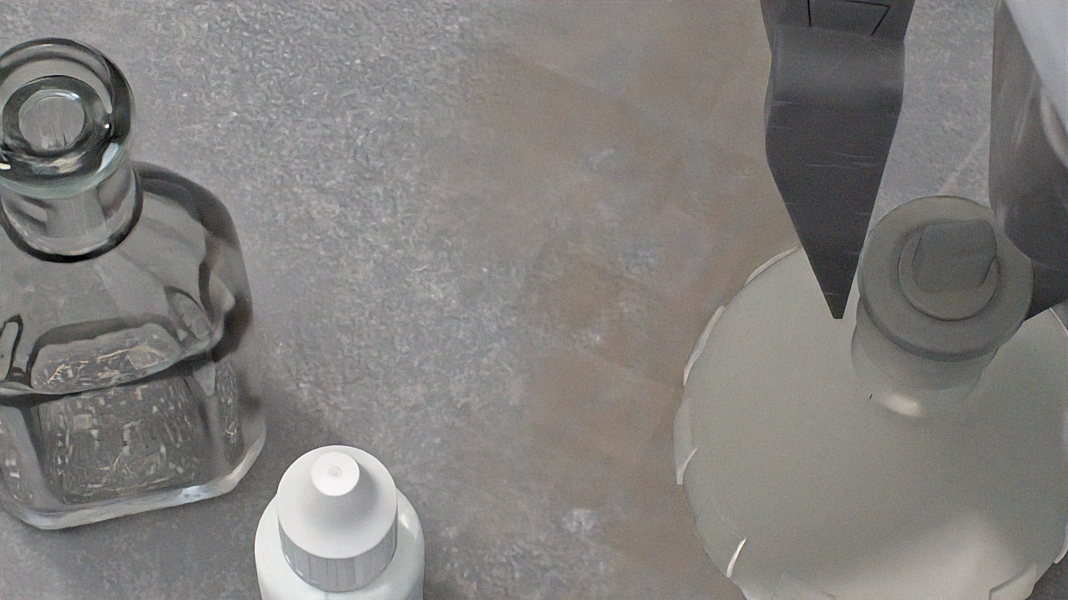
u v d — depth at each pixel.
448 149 0.637
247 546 0.599
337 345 0.617
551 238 0.629
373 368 0.616
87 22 0.646
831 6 0.447
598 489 0.607
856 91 0.449
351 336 0.618
